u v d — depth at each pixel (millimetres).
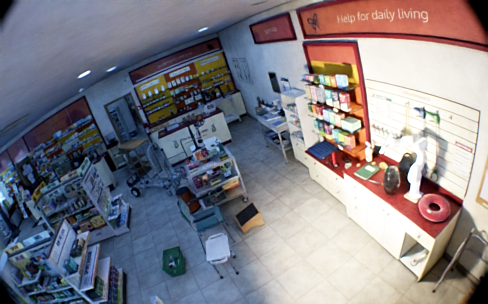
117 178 7194
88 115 7152
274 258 3083
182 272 3222
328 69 3141
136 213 5072
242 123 7895
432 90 1666
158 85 7596
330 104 3073
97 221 4266
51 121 6703
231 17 3675
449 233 1751
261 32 4563
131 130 11020
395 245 2224
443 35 1260
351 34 2339
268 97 5924
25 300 2080
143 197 5621
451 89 1439
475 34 939
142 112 7751
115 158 7941
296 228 3442
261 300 2550
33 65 889
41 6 411
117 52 2417
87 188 4020
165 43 4346
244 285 2822
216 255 2865
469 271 1514
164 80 7601
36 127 6529
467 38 1036
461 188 1596
